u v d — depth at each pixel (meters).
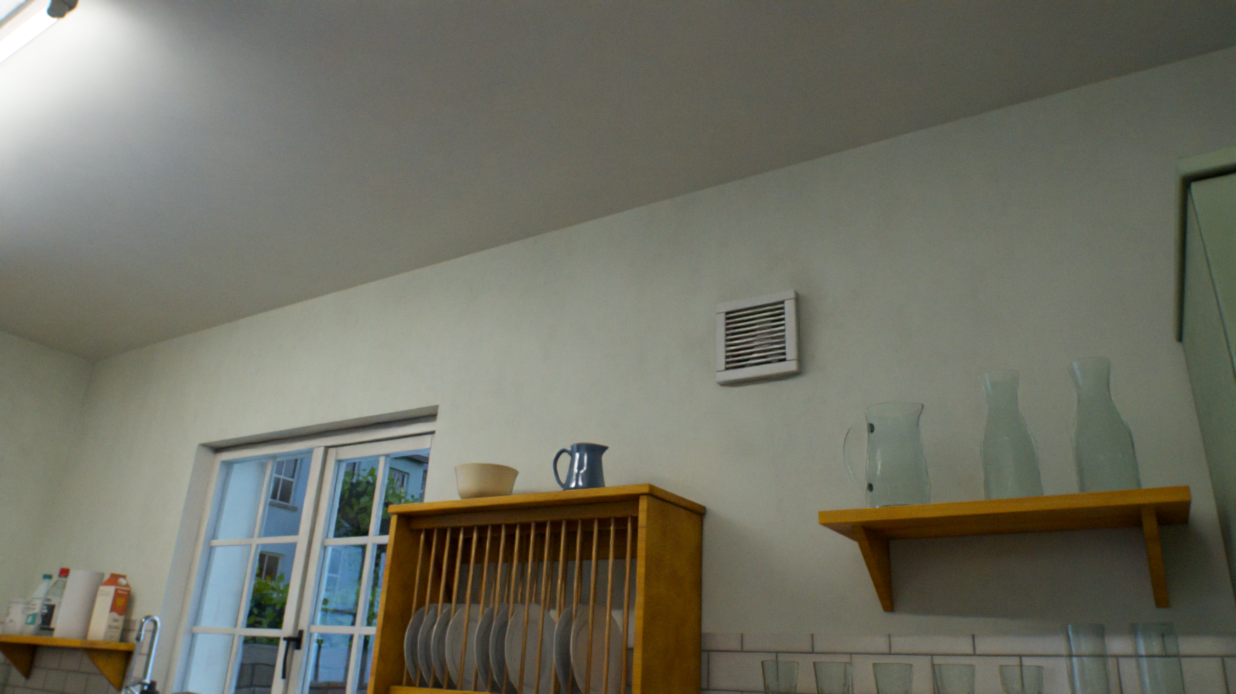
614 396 2.102
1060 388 1.562
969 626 1.505
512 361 2.327
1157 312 1.517
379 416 2.568
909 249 1.820
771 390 1.879
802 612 1.672
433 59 1.752
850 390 1.781
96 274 2.821
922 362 1.720
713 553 1.817
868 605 1.610
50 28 1.693
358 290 2.815
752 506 1.807
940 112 1.843
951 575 1.551
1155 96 1.651
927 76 1.736
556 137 1.994
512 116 1.925
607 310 2.210
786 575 1.716
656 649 1.598
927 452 1.652
